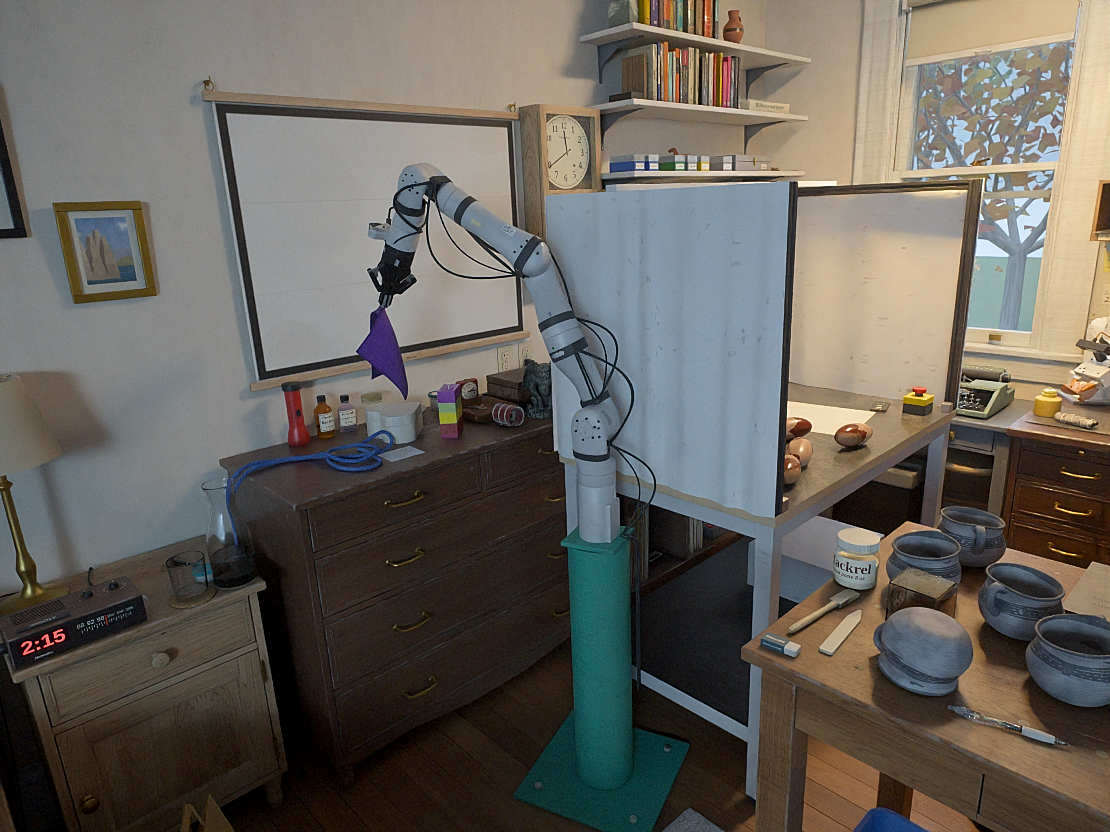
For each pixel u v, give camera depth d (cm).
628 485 192.2
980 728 96.5
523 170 256.9
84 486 180.7
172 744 166.8
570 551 176.2
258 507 189.4
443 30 226.5
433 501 195.9
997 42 277.6
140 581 175.4
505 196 252.3
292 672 199.2
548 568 232.2
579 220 181.3
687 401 168.5
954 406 231.7
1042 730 95.7
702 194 153.5
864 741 106.9
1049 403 241.7
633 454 186.2
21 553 163.1
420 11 220.1
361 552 183.2
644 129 296.7
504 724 218.2
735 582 247.3
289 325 207.7
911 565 125.5
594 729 185.8
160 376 188.2
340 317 218.0
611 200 172.5
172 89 178.7
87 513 182.2
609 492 171.4
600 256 178.2
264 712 181.3
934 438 226.7
